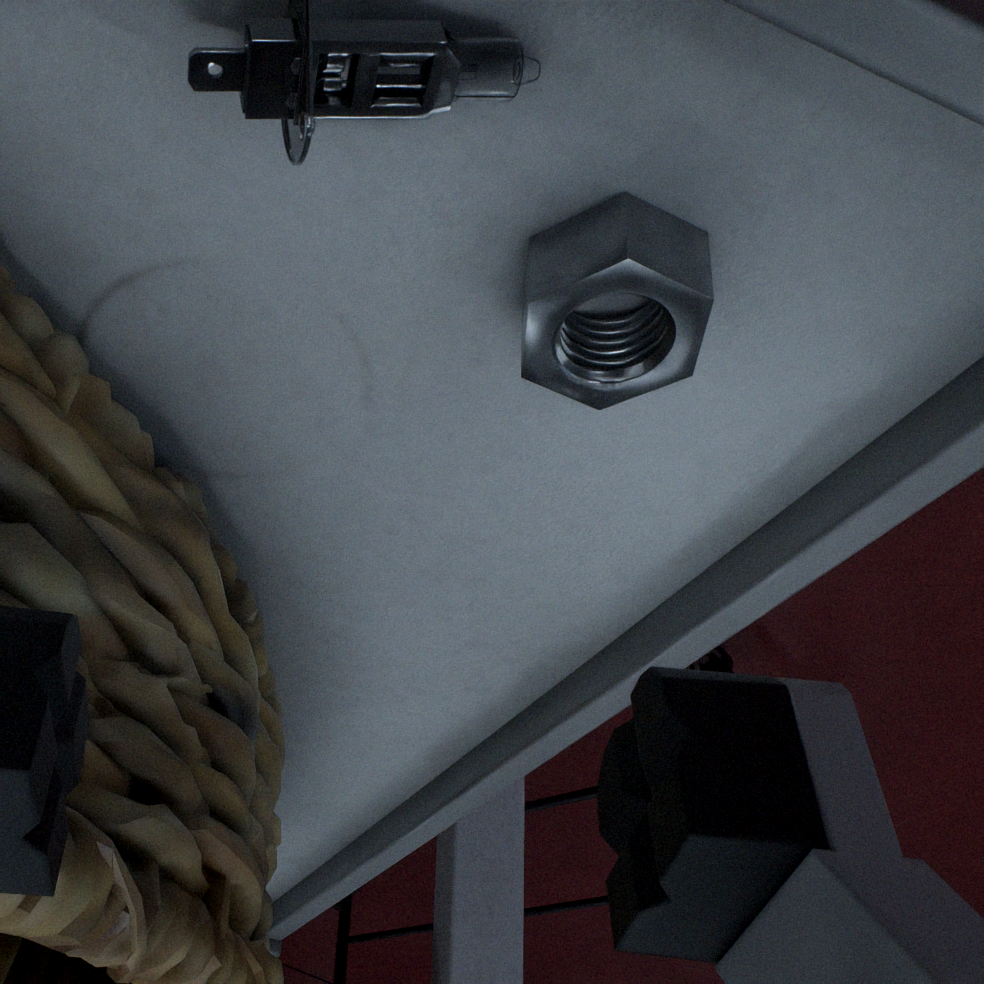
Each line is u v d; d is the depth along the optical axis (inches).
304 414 9.68
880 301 8.01
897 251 7.64
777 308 8.17
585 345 8.27
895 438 8.98
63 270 8.59
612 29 6.57
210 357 9.22
